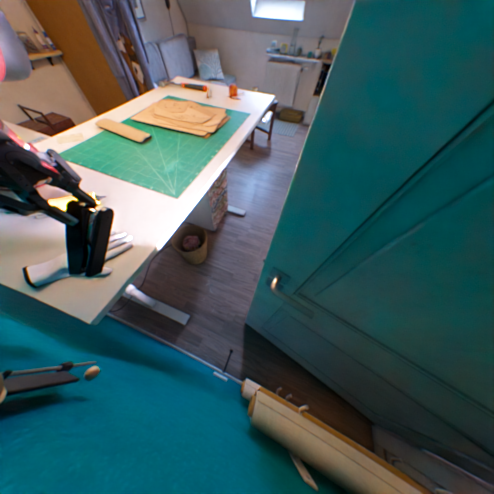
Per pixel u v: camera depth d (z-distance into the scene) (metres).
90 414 0.226
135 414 0.265
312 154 0.215
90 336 0.557
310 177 0.236
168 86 1.281
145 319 1.364
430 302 0.276
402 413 0.692
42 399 0.218
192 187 0.698
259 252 1.721
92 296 0.452
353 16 0.140
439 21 0.126
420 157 0.168
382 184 0.198
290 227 0.324
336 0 2.327
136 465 0.188
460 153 0.162
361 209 0.229
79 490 0.147
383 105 0.159
